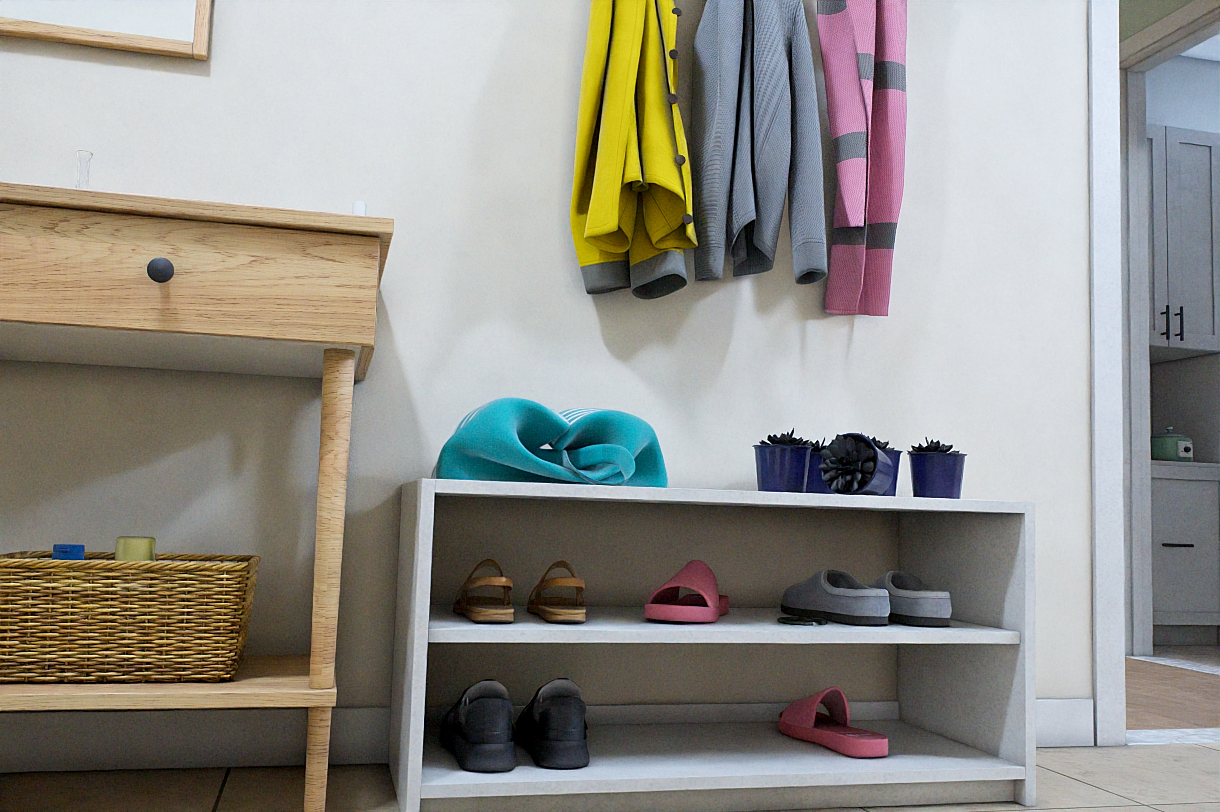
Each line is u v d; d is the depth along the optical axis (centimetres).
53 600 143.9
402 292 192.1
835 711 191.4
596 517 197.5
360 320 147.1
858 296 204.5
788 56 200.6
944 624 175.8
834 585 191.5
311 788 145.8
